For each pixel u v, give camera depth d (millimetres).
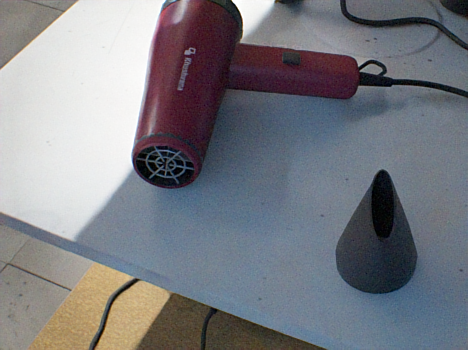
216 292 685
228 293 686
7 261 1790
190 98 758
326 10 982
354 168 800
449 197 781
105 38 916
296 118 844
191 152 733
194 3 827
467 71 919
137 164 747
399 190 783
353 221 693
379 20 964
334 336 663
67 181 760
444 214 766
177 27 806
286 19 964
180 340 1095
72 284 1761
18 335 1658
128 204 746
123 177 769
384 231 737
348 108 860
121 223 730
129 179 768
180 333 1103
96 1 966
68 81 860
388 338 666
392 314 683
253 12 969
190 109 752
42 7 2471
